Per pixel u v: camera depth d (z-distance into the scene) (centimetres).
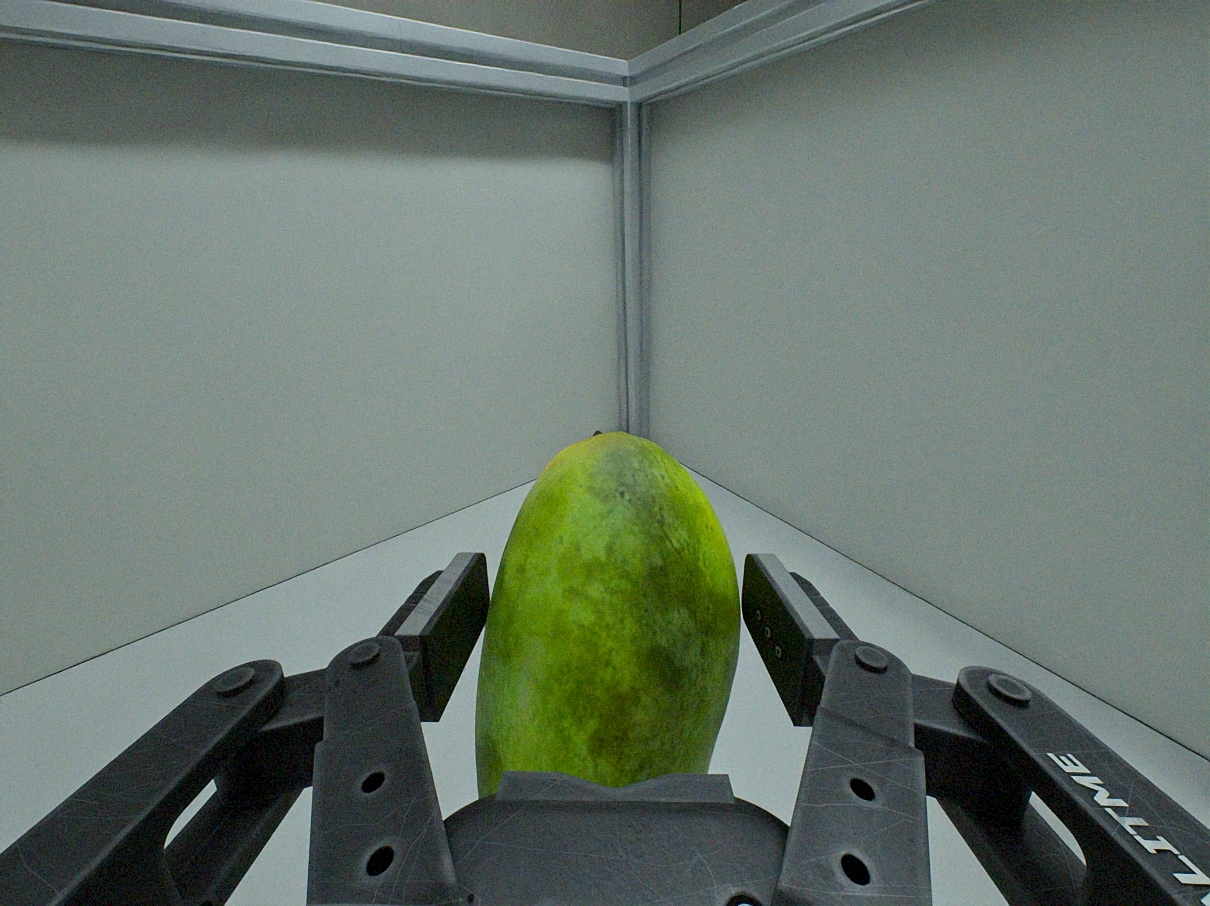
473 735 35.8
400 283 47.7
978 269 33.1
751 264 49.3
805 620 8.4
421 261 48.1
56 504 38.2
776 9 35.3
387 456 54.6
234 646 44.7
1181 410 27.3
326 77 37.7
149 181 34.1
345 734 5.3
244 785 6.5
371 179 42.5
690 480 12.0
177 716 6.1
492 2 87.3
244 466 45.7
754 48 37.5
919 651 40.5
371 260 45.2
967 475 38.4
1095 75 25.7
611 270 63.8
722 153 47.6
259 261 39.9
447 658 9.0
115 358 36.8
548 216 54.8
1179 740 32.6
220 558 47.8
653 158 55.9
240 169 36.9
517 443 66.0
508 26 90.5
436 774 33.3
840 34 34.5
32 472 36.5
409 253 47.1
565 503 10.6
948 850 28.0
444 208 47.4
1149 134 24.8
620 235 60.8
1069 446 32.2
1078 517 33.1
